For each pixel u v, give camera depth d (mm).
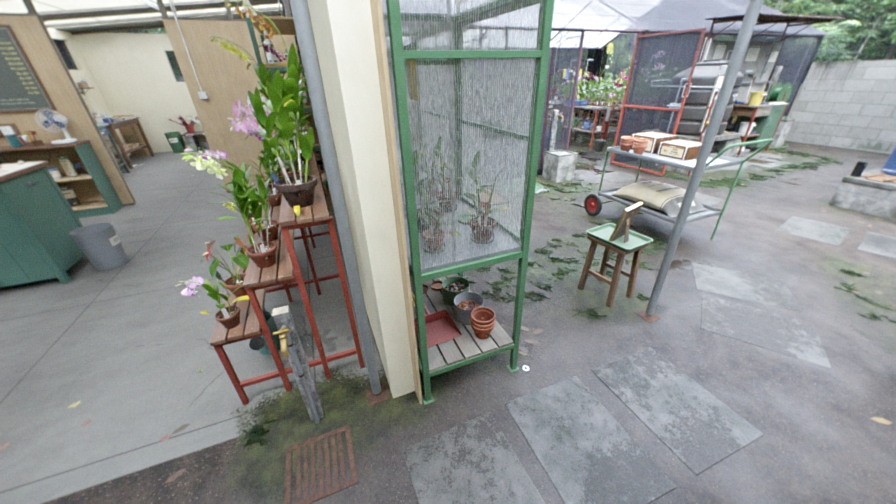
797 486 1305
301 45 955
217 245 3328
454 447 1470
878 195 3553
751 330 2077
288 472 1393
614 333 2086
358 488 1335
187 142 7586
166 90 7366
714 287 2491
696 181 1749
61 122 3710
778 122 6204
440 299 2082
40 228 2611
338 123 1335
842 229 3312
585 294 2456
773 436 1483
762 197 4179
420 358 1678
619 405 1638
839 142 6547
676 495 1287
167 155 7437
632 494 1291
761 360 1867
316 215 1404
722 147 5222
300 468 1406
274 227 1731
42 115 3803
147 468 1424
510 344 1743
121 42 6783
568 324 2169
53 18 5382
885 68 5854
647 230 3404
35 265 2627
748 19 1411
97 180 4030
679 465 1384
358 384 1786
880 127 6041
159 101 7402
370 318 2089
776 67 6282
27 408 1701
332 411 1646
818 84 6647
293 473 1392
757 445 1450
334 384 1789
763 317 2181
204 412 1657
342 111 1108
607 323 2170
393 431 1546
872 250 2927
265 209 1751
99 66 6813
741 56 1471
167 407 1687
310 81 998
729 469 1365
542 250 3054
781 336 2025
